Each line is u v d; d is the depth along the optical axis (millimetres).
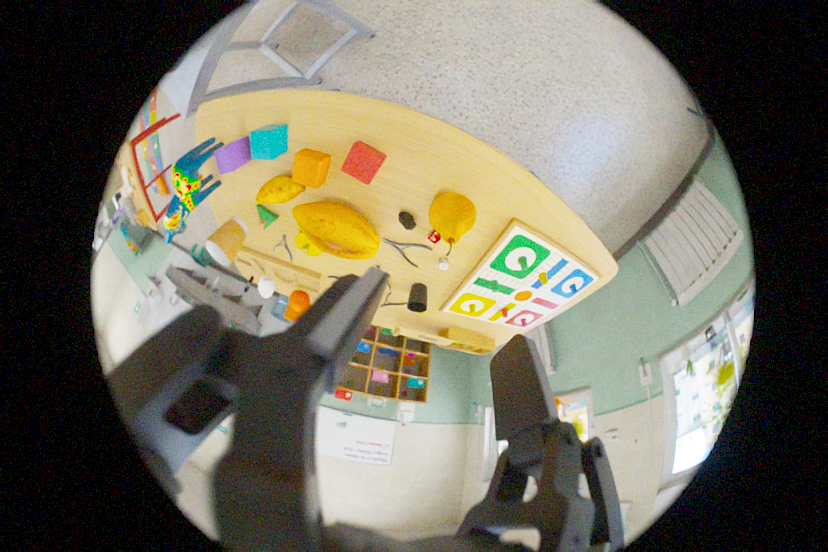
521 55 315
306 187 285
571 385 1143
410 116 193
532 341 64
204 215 1040
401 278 482
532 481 954
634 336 754
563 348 1377
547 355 1410
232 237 307
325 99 162
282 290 609
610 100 294
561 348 1398
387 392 2017
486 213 311
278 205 314
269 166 239
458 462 1768
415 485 1433
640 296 775
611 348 920
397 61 425
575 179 748
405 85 528
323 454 1320
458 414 2191
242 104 119
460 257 404
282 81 273
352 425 1659
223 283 1732
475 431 1959
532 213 293
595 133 492
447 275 456
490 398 2013
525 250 349
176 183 98
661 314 565
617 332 911
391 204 315
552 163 722
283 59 244
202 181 189
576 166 686
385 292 541
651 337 608
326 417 1594
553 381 1336
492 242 361
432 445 1832
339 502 999
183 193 128
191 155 105
